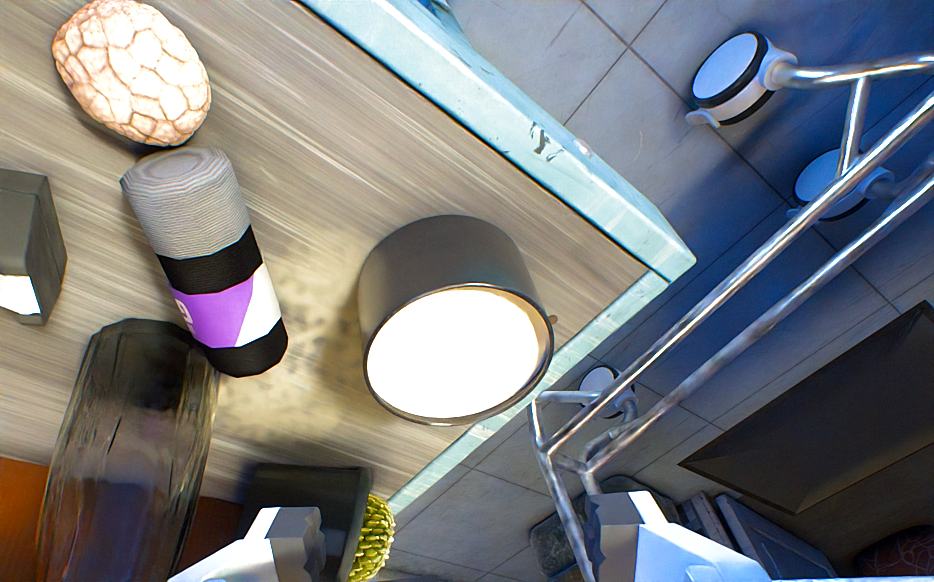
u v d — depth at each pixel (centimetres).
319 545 15.4
